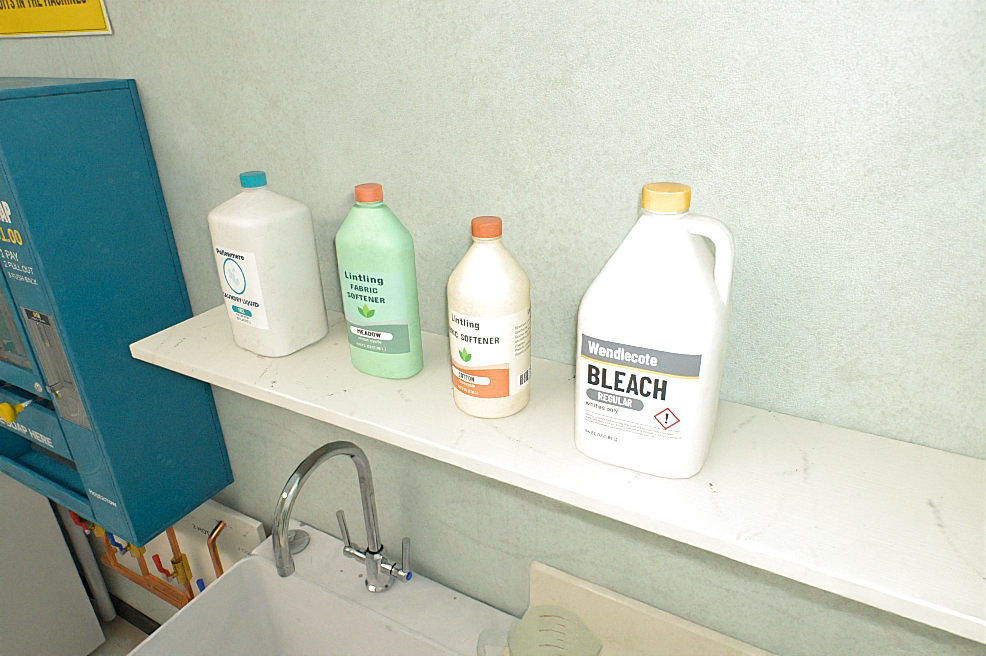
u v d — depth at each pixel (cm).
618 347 60.1
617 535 94.7
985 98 55.0
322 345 93.9
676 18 64.4
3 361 124.1
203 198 111.9
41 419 125.3
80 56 113.5
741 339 73.9
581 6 68.4
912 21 55.4
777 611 85.9
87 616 197.7
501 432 72.4
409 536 120.3
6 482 169.9
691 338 56.9
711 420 63.9
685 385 58.8
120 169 108.9
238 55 95.1
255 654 130.3
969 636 49.1
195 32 97.6
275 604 127.2
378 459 115.9
